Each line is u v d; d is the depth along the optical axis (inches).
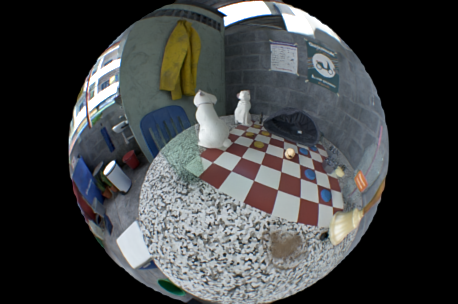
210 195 5.43
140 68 8.83
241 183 6.17
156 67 12.50
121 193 22.06
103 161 21.96
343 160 6.77
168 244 2.45
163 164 7.63
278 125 13.39
